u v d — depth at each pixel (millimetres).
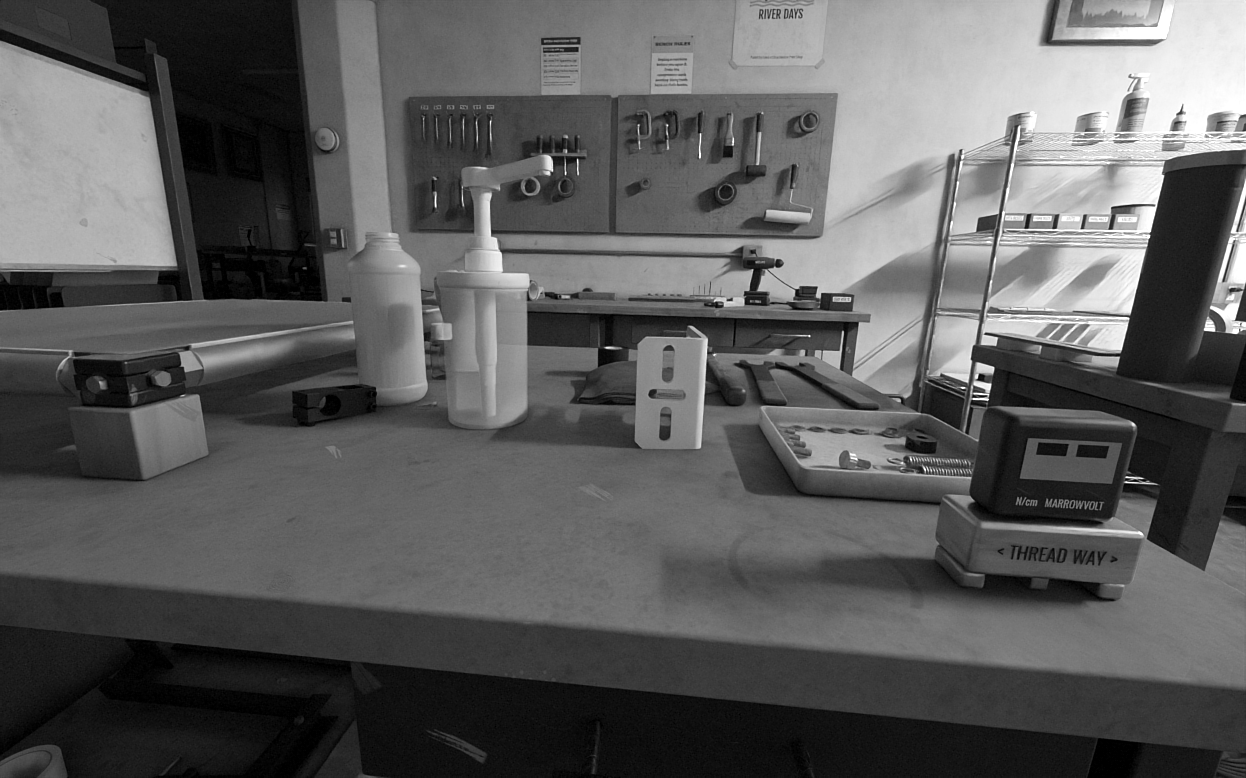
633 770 317
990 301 2653
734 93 2565
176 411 428
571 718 313
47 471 419
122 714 916
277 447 488
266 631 273
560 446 510
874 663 240
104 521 341
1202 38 2321
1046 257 2581
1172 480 698
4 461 438
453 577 289
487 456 478
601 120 2632
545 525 351
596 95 2609
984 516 283
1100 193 2495
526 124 2674
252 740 873
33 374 405
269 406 629
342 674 1019
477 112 2686
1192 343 713
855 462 449
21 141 895
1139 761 281
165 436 419
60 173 954
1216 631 259
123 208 1066
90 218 1006
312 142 2686
